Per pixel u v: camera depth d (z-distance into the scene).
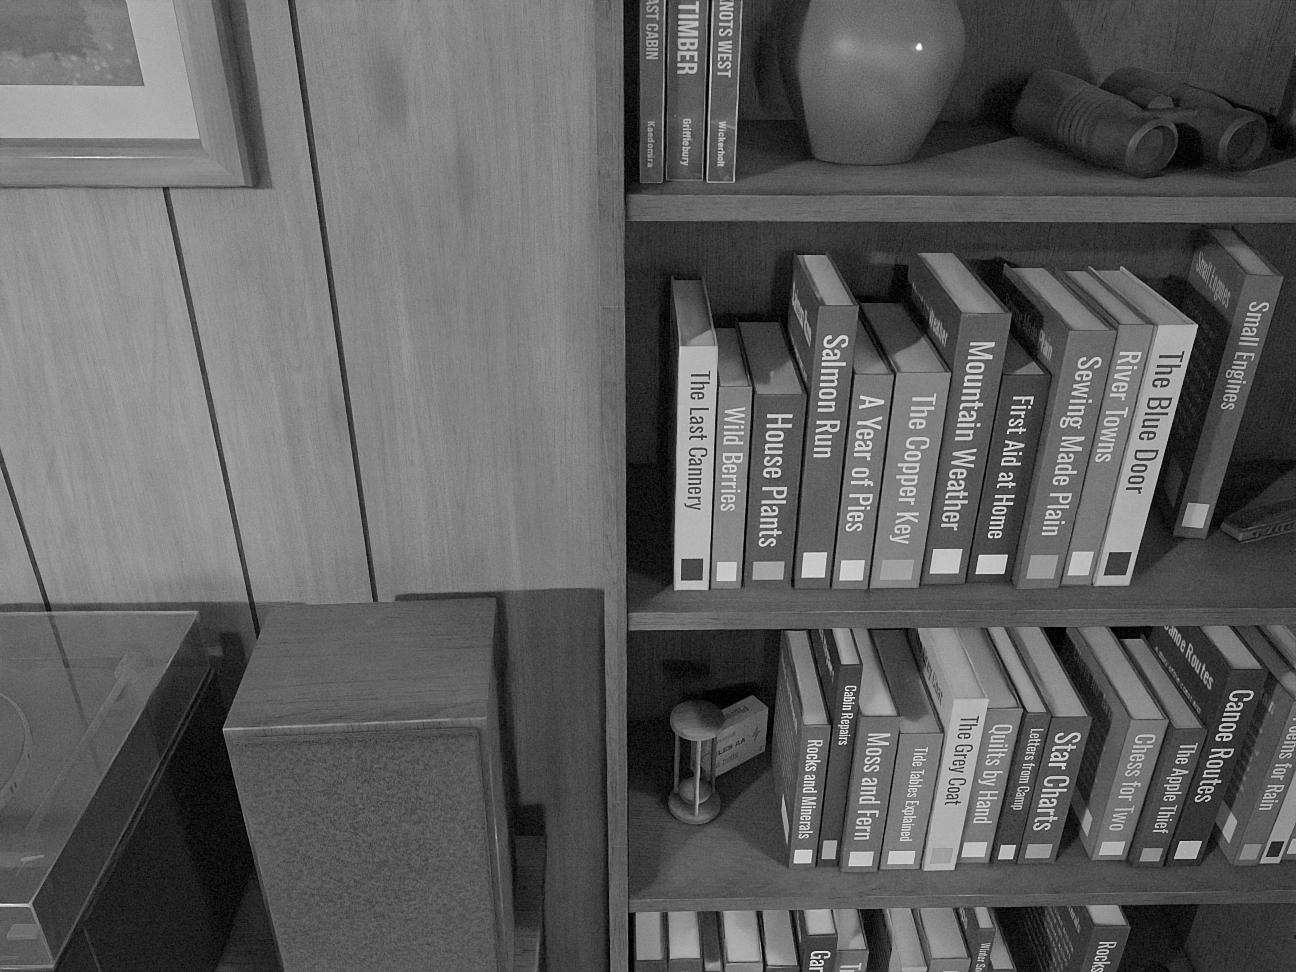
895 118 0.784
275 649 1.014
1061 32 0.945
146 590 1.237
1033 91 0.862
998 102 0.972
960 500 0.907
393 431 1.148
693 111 0.750
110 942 0.911
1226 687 1.003
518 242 1.053
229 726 0.922
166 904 1.022
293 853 0.979
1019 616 0.919
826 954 1.168
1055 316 0.854
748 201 0.743
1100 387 0.851
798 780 1.051
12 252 1.045
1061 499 0.899
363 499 1.189
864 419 0.861
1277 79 0.968
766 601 0.923
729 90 0.739
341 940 1.038
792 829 1.083
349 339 1.097
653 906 1.080
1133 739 1.044
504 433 1.153
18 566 1.217
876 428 0.865
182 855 1.059
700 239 1.025
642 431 1.121
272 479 1.172
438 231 1.046
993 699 1.037
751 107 0.968
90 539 1.202
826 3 0.761
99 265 1.054
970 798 1.075
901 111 0.781
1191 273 1.040
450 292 1.076
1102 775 1.094
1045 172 0.807
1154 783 1.068
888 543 0.919
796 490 0.895
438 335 1.097
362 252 1.054
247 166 0.990
